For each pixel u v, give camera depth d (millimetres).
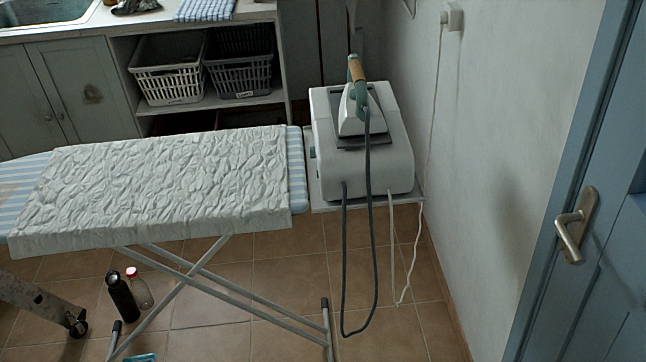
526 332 1292
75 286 2267
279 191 1319
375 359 1913
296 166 1402
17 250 1250
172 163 1438
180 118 3230
